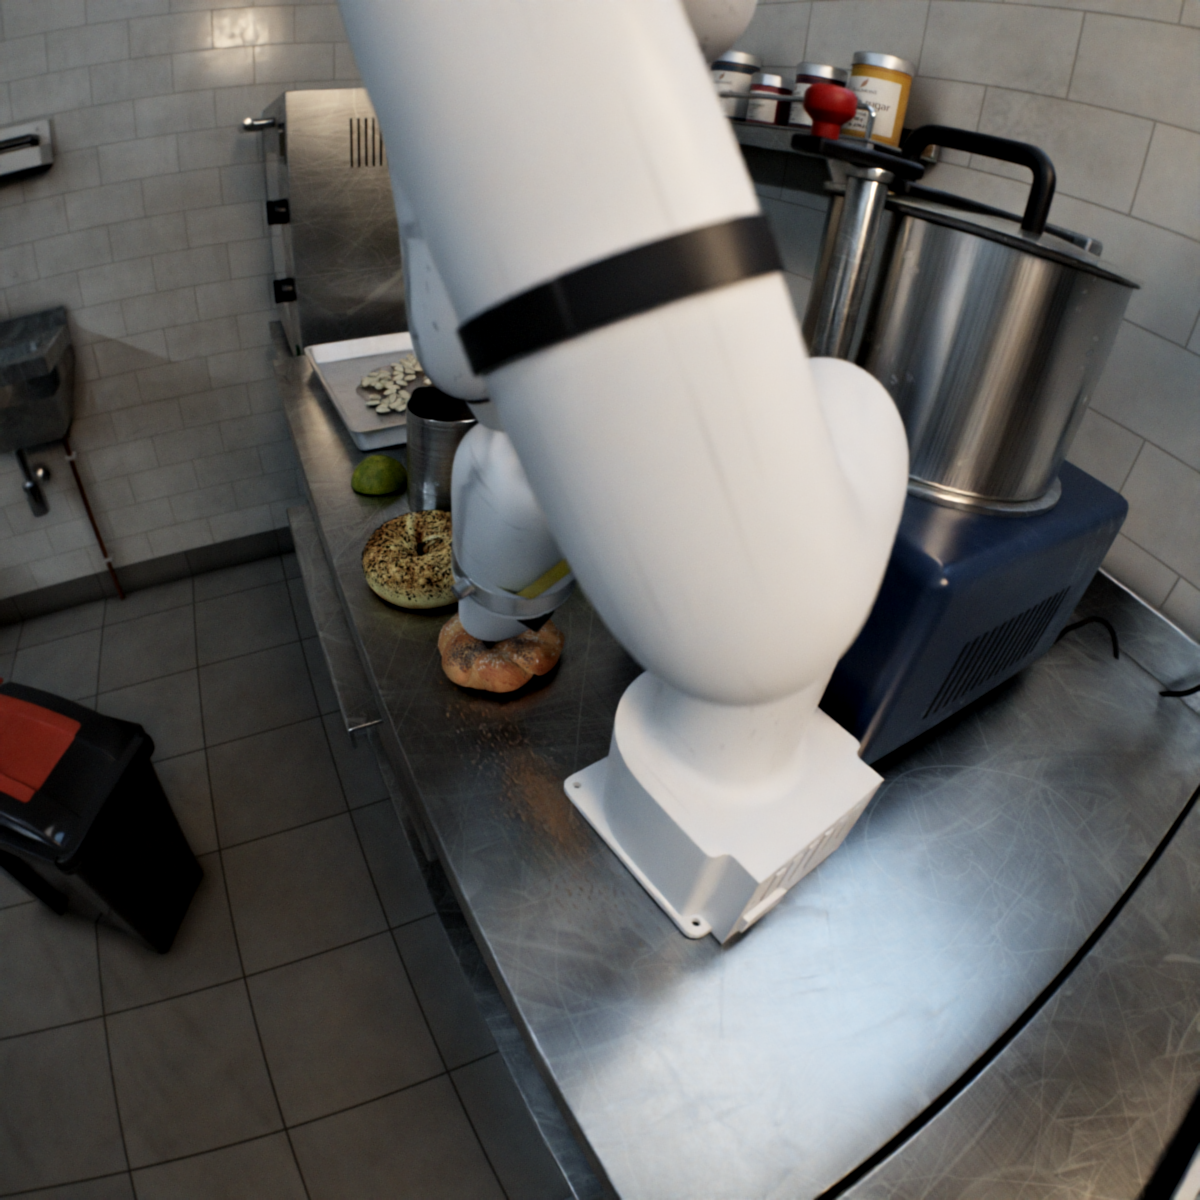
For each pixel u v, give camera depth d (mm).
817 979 320
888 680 353
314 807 1351
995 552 332
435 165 121
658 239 112
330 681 1647
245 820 1299
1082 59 425
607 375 128
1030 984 311
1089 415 564
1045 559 364
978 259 288
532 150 109
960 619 338
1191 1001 287
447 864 372
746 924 321
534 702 467
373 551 530
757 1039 293
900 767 443
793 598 146
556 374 134
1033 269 279
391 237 994
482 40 100
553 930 337
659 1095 270
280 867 1227
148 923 968
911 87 604
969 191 599
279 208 918
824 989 315
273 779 1392
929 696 391
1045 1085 262
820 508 138
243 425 1740
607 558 157
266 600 1868
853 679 375
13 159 945
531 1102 786
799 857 310
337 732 1521
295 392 878
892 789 427
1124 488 550
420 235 243
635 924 343
